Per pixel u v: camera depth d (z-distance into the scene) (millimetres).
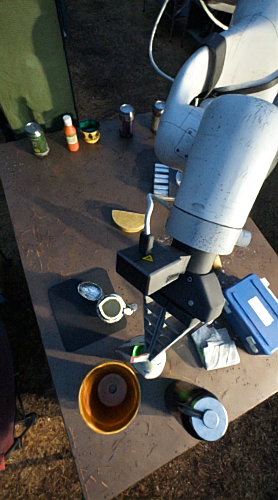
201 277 239
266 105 177
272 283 815
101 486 549
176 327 275
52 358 653
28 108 987
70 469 1292
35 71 882
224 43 258
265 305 684
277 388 674
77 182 919
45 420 1374
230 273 816
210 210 206
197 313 241
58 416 1388
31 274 748
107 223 854
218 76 295
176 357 685
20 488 1240
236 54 278
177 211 227
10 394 884
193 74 268
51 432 1353
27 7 734
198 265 238
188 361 684
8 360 918
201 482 1321
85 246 807
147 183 950
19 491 1235
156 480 1307
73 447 575
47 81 928
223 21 2740
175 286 256
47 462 1295
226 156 190
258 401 656
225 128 186
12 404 909
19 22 756
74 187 908
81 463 563
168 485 1302
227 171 193
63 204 871
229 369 684
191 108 261
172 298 261
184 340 708
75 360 657
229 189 198
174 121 257
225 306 710
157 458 581
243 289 699
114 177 947
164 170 934
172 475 1322
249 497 1313
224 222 209
